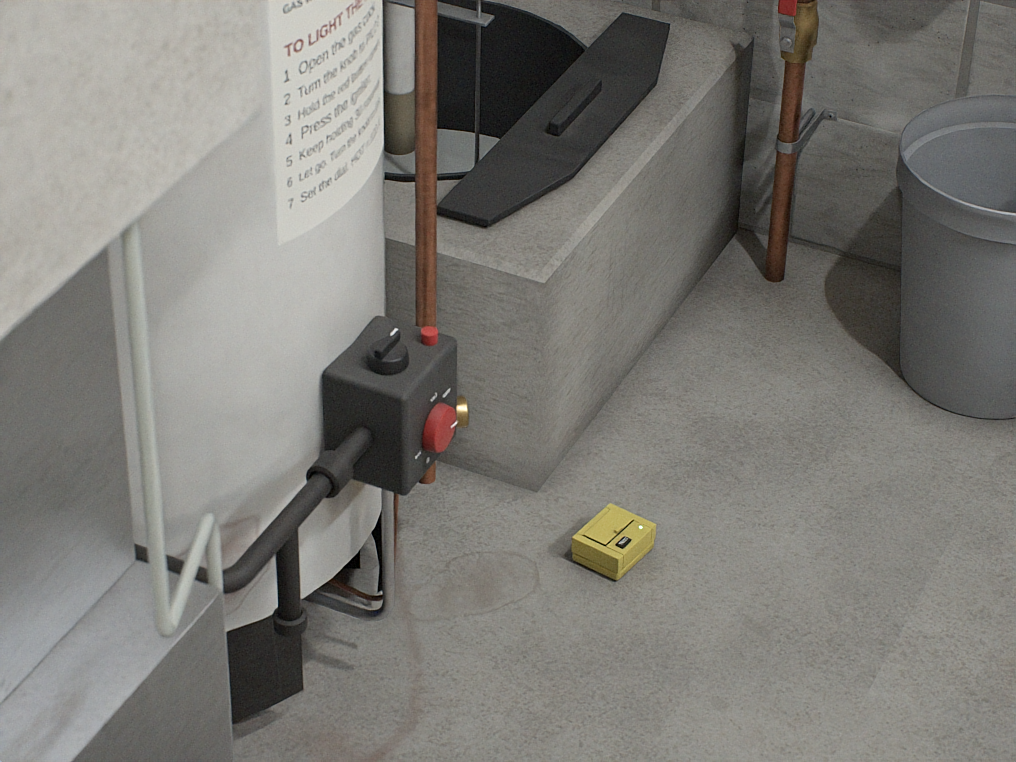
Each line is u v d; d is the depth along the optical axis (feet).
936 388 9.881
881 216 10.598
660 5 10.529
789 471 9.589
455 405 8.009
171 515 7.677
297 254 7.400
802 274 10.671
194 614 6.459
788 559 9.174
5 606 6.073
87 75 4.730
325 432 7.851
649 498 9.442
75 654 6.330
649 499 9.438
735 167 10.637
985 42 9.946
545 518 9.336
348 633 8.809
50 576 6.233
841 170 10.564
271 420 7.659
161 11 4.912
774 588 9.044
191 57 5.069
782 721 8.497
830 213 10.703
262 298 7.384
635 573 9.096
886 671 8.705
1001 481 9.565
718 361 10.154
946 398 9.875
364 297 7.845
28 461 5.982
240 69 5.271
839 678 8.672
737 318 10.400
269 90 7.010
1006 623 8.916
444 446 7.892
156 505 5.595
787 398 9.963
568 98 9.794
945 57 10.065
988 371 9.710
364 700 8.541
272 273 7.361
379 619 8.455
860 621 8.910
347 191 7.492
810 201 10.716
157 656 6.330
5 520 5.961
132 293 5.257
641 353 10.160
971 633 8.871
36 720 6.139
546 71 10.473
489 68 10.645
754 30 10.390
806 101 10.463
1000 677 8.692
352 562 8.888
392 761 8.311
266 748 8.349
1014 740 8.445
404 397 7.628
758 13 10.338
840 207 10.665
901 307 9.972
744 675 8.675
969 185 10.059
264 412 7.622
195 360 7.375
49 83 4.619
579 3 10.522
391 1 9.762
